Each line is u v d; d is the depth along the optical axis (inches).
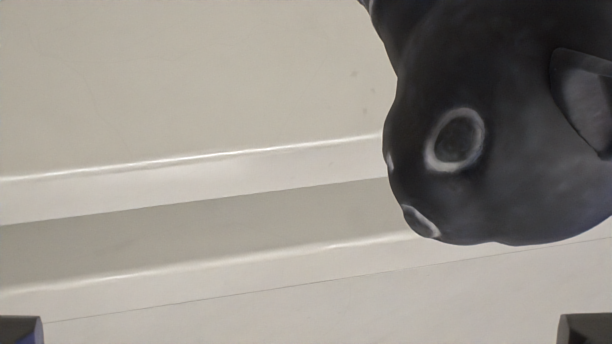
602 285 38.98
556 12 13.53
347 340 36.97
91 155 22.57
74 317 25.66
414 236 27.08
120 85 22.86
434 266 35.35
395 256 27.40
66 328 32.47
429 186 13.91
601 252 37.46
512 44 13.45
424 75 13.91
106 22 22.91
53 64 22.55
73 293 25.05
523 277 37.22
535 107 13.39
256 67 23.64
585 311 39.91
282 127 23.66
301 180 24.48
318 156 24.08
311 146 23.84
